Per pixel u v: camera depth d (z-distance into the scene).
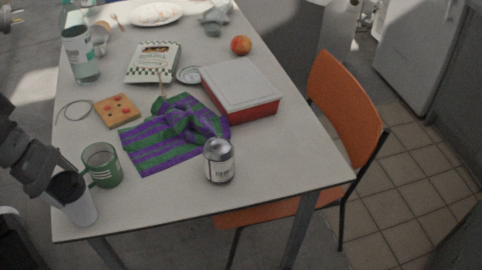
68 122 0.998
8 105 0.578
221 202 0.826
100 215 0.788
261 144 0.954
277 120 1.018
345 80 1.103
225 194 0.841
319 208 1.166
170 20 1.391
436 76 1.823
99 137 0.960
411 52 1.972
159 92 1.095
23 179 0.604
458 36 1.623
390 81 2.245
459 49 1.619
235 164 0.905
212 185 0.859
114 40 1.312
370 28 2.859
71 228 0.758
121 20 1.425
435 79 1.837
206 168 0.825
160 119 0.954
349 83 1.085
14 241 1.262
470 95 1.627
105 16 1.457
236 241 1.185
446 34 1.654
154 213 0.799
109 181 0.819
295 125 1.005
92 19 1.442
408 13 1.892
